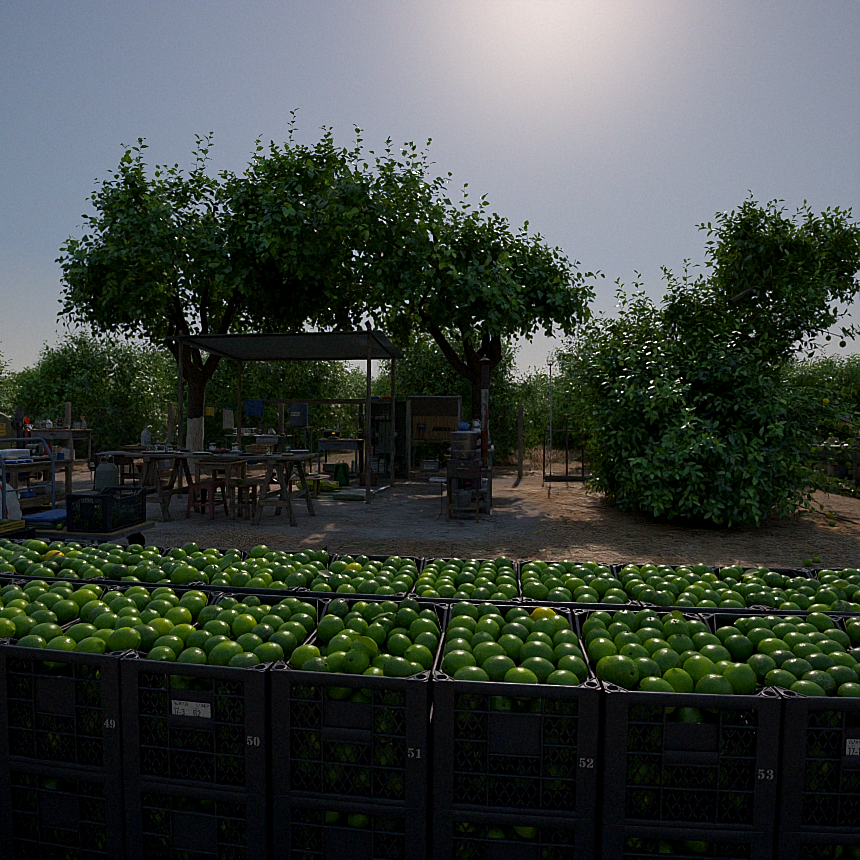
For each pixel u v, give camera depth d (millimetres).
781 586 1996
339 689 1265
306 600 1789
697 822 1161
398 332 12568
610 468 7498
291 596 1801
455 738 1230
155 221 8188
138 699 1303
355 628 1562
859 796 1133
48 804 1350
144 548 2403
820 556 4776
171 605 1684
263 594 1875
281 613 1623
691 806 1231
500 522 6388
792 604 1713
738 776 1157
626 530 5882
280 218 7536
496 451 13683
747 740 1271
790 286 6895
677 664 1304
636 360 7274
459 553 4905
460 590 1892
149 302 9458
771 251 7104
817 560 4568
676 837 1165
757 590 1869
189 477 6846
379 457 11249
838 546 5172
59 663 1361
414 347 14815
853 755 1131
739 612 1695
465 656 1331
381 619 1613
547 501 8059
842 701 1130
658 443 6575
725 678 1192
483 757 1334
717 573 2179
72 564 2105
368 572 2034
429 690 1260
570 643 1410
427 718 1233
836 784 1157
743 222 7591
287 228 7580
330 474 10940
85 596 1746
